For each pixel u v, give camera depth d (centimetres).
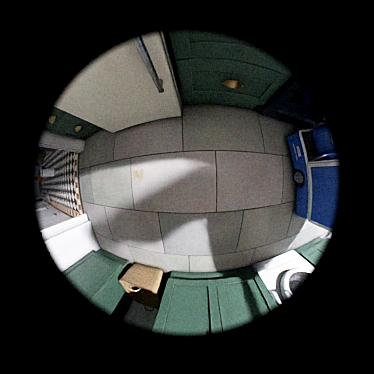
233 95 38.3
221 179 59.1
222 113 55.4
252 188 57.3
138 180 64.5
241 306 25.4
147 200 64.9
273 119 50.4
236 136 55.9
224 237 61.6
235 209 59.5
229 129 56.0
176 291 43.7
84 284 26.7
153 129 60.9
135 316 34.6
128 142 63.4
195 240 63.8
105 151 66.4
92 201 72.7
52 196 95.4
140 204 65.7
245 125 54.4
